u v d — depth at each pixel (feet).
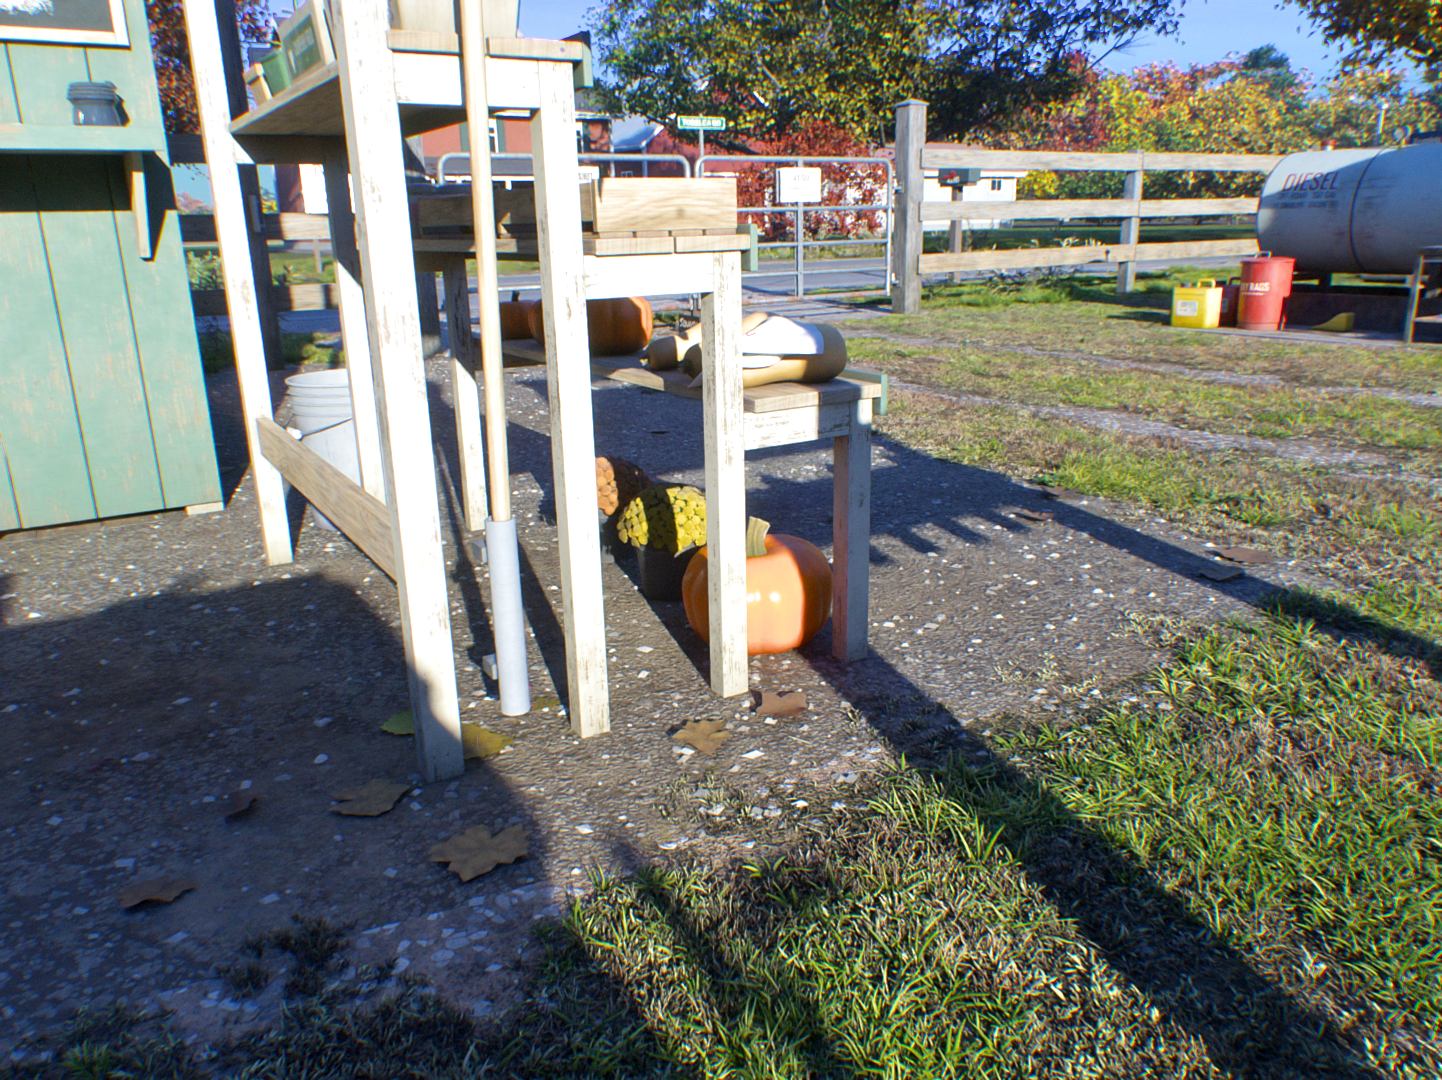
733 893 3.826
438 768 4.657
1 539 8.619
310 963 3.487
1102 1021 3.154
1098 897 3.754
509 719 5.247
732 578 5.280
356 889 3.920
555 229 4.397
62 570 7.786
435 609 4.482
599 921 3.708
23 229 8.118
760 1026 3.158
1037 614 6.456
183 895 3.910
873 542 7.976
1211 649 5.782
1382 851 3.986
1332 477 9.218
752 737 5.002
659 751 4.891
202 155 17.887
